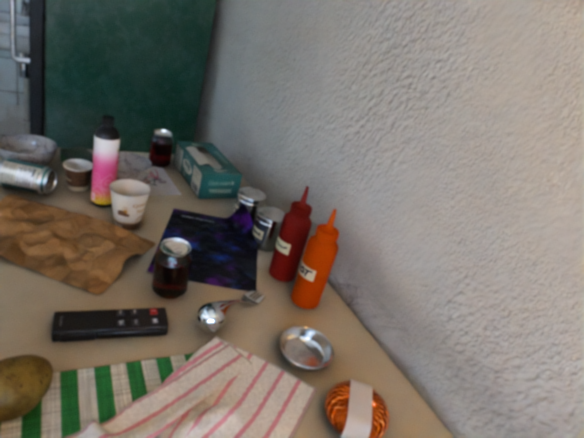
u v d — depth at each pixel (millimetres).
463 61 679
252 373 675
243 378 662
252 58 1360
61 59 1375
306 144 1088
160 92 1571
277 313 820
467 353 679
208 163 1171
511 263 613
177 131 1677
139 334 678
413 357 780
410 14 775
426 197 750
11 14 1270
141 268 834
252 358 703
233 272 899
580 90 528
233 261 934
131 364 631
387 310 839
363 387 653
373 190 870
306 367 679
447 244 712
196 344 700
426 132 748
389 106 827
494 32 630
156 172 1225
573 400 539
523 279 597
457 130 691
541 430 575
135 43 1449
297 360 722
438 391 730
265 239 987
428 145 745
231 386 641
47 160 1034
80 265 791
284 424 608
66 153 1115
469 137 672
